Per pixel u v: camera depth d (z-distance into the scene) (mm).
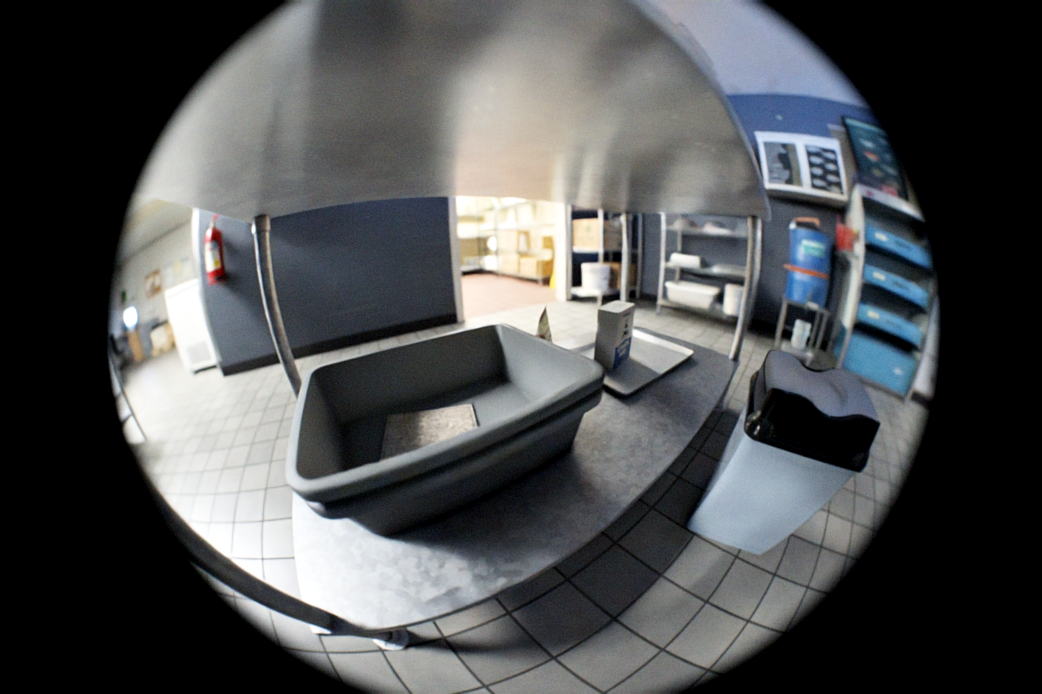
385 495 223
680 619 173
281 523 336
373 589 169
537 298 2980
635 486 378
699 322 1991
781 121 842
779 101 724
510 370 675
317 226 1303
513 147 334
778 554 201
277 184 241
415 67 110
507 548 279
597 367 442
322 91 96
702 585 240
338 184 360
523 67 130
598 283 2503
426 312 1977
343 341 1630
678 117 181
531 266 3795
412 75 120
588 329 1916
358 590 157
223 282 916
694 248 2133
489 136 285
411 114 190
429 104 177
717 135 192
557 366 529
